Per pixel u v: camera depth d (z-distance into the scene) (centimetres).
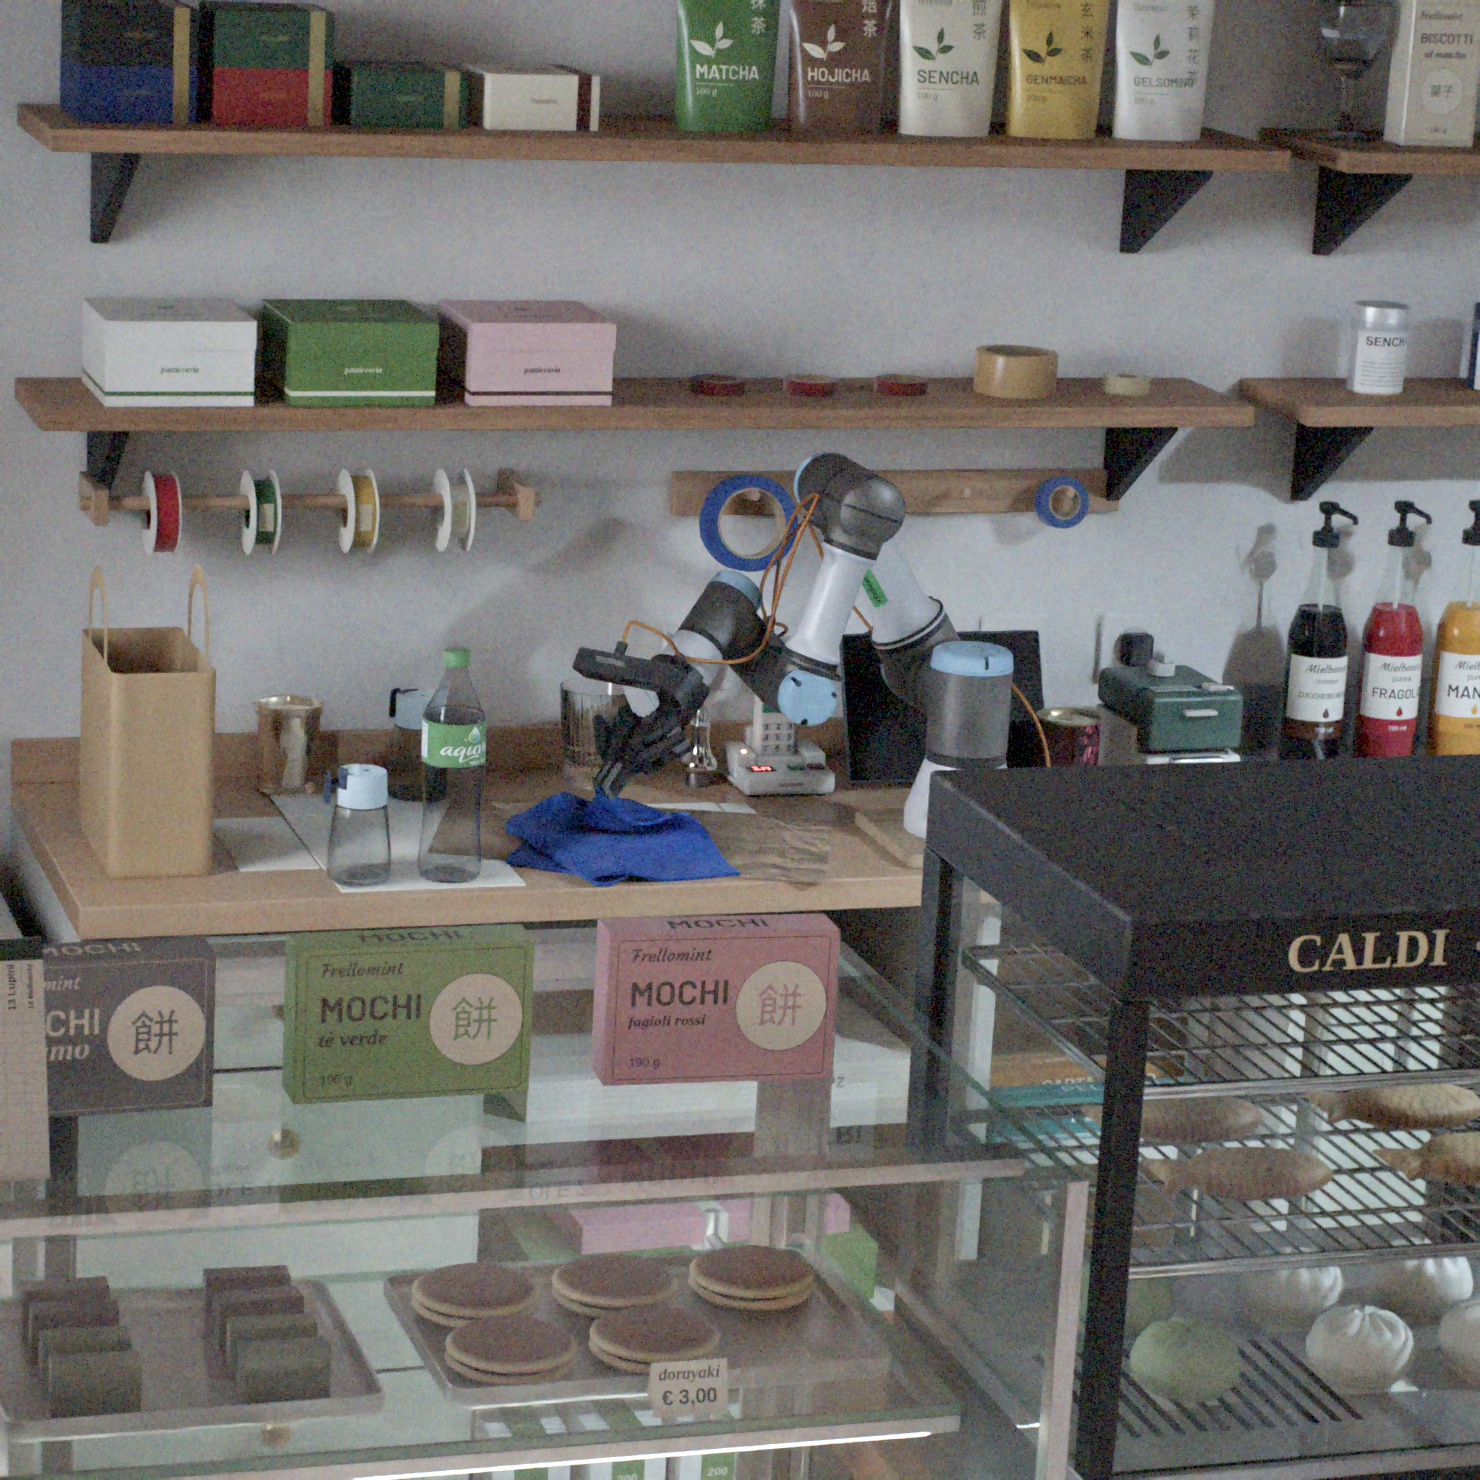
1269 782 289.9
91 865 438.7
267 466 469.5
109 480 456.2
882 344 487.8
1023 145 461.4
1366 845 275.1
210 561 470.3
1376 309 491.4
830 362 486.4
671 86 472.3
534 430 477.8
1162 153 466.1
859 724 482.8
